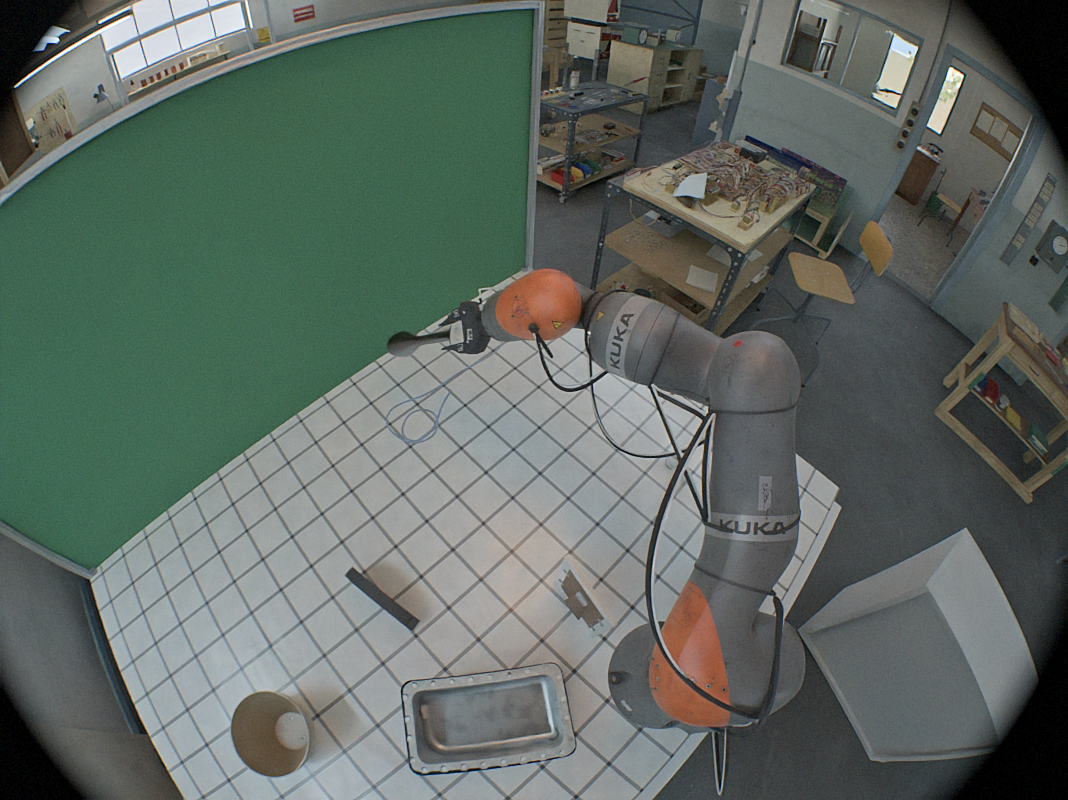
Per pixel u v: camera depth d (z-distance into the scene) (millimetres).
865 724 1174
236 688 748
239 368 960
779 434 479
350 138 819
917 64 1894
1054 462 1545
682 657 487
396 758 701
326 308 1064
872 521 1796
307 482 1073
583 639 868
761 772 1177
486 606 910
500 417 1210
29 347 515
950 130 3606
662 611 901
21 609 913
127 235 586
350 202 925
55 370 582
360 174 897
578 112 2728
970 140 3433
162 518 975
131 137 493
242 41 3660
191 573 896
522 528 1023
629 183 1868
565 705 719
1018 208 1826
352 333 1185
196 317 797
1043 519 1663
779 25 2525
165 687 714
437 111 924
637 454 698
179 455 943
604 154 3616
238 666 779
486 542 1000
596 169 3467
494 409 1225
